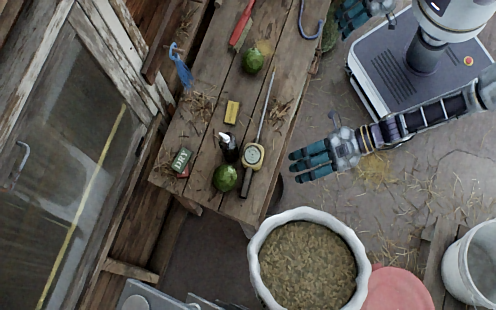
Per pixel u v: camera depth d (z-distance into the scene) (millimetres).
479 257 2151
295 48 2001
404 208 2540
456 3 1769
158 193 2359
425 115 1364
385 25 2526
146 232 2361
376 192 2575
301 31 2005
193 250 2570
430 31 1984
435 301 2121
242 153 1895
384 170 2604
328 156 1497
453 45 2464
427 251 2470
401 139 1449
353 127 2684
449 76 2420
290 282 1357
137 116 1665
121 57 1423
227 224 2593
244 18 1988
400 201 2551
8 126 1031
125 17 1369
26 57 1048
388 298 1704
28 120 1088
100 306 2059
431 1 1860
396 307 1694
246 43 2026
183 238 2592
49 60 1098
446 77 2420
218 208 1846
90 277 1650
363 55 2489
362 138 1476
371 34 2518
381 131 1473
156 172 1903
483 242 2118
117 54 1395
